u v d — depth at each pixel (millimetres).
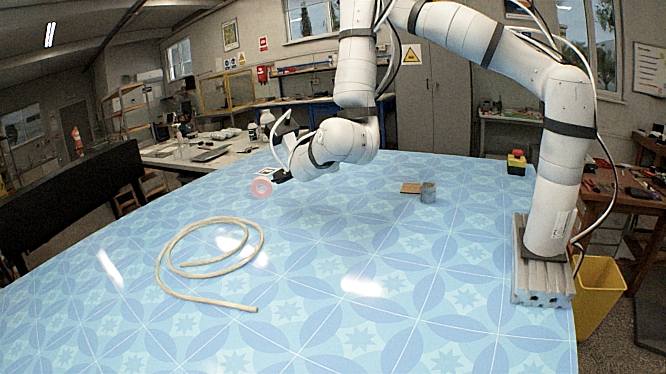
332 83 4027
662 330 521
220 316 416
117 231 723
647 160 1864
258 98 4680
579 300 755
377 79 3675
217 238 664
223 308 435
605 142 2249
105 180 1347
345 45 435
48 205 915
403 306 410
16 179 2885
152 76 5685
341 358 330
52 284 433
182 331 376
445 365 288
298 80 4284
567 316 282
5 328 247
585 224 970
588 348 735
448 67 2700
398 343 342
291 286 487
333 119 430
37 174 3958
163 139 5636
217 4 4232
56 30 2353
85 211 1276
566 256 355
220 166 1333
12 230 667
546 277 343
